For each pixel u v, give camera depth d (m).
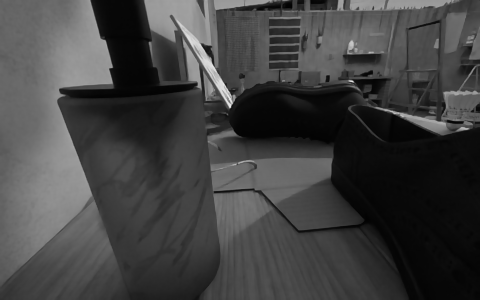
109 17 0.089
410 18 4.257
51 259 0.170
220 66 4.212
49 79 0.210
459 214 0.110
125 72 0.097
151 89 0.086
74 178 0.233
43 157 0.198
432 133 0.177
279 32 2.705
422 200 0.133
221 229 0.195
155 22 0.530
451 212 0.114
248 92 0.388
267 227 0.196
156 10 0.544
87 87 0.092
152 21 0.509
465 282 0.098
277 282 0.145
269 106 0.370
